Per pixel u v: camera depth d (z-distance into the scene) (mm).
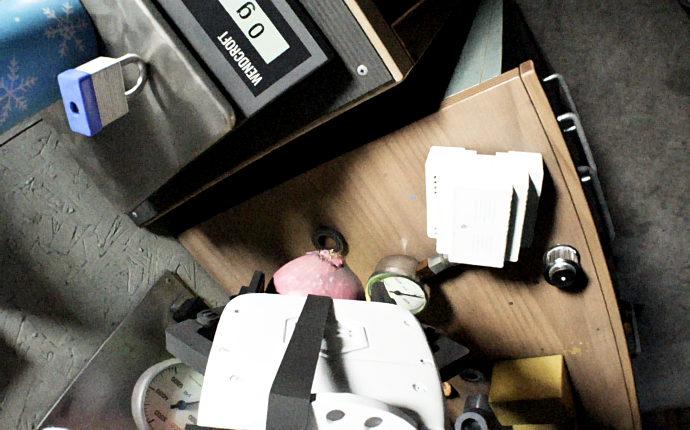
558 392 396
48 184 431
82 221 457
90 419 385
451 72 398
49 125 364
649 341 1484
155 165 338
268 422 112
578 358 431
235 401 125
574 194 317
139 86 273
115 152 348
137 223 501
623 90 993
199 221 525
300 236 463
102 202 485
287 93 310
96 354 418
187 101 282
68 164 458
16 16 212
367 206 403
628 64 946
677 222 1145
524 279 389
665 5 811
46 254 409
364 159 371
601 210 458
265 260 514
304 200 428
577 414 490
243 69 273
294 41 259
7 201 385
